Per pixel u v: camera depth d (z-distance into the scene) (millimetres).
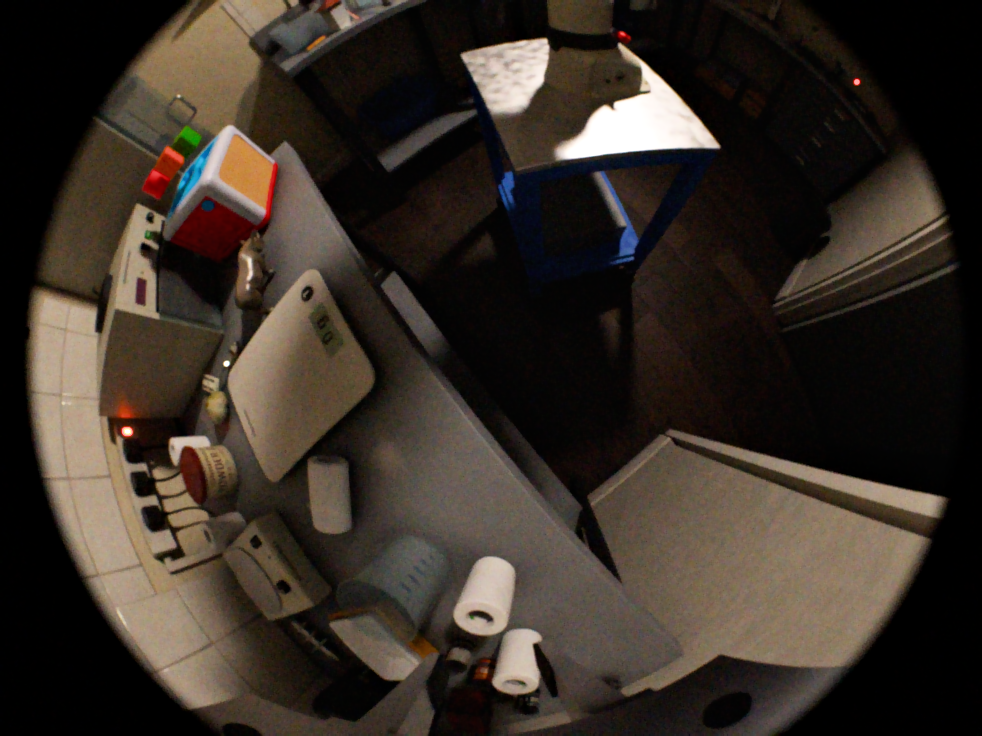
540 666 64
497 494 262
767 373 977
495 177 980
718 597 265
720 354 1025
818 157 736
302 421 279
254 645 198
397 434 281
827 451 852
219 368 334
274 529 265
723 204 1077
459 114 1067
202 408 335
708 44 962
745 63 855
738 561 297
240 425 316
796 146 845
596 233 831
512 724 218
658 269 1097
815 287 686
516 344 1145
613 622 227
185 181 232
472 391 844
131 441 202
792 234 883
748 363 999
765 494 367
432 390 281
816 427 888
